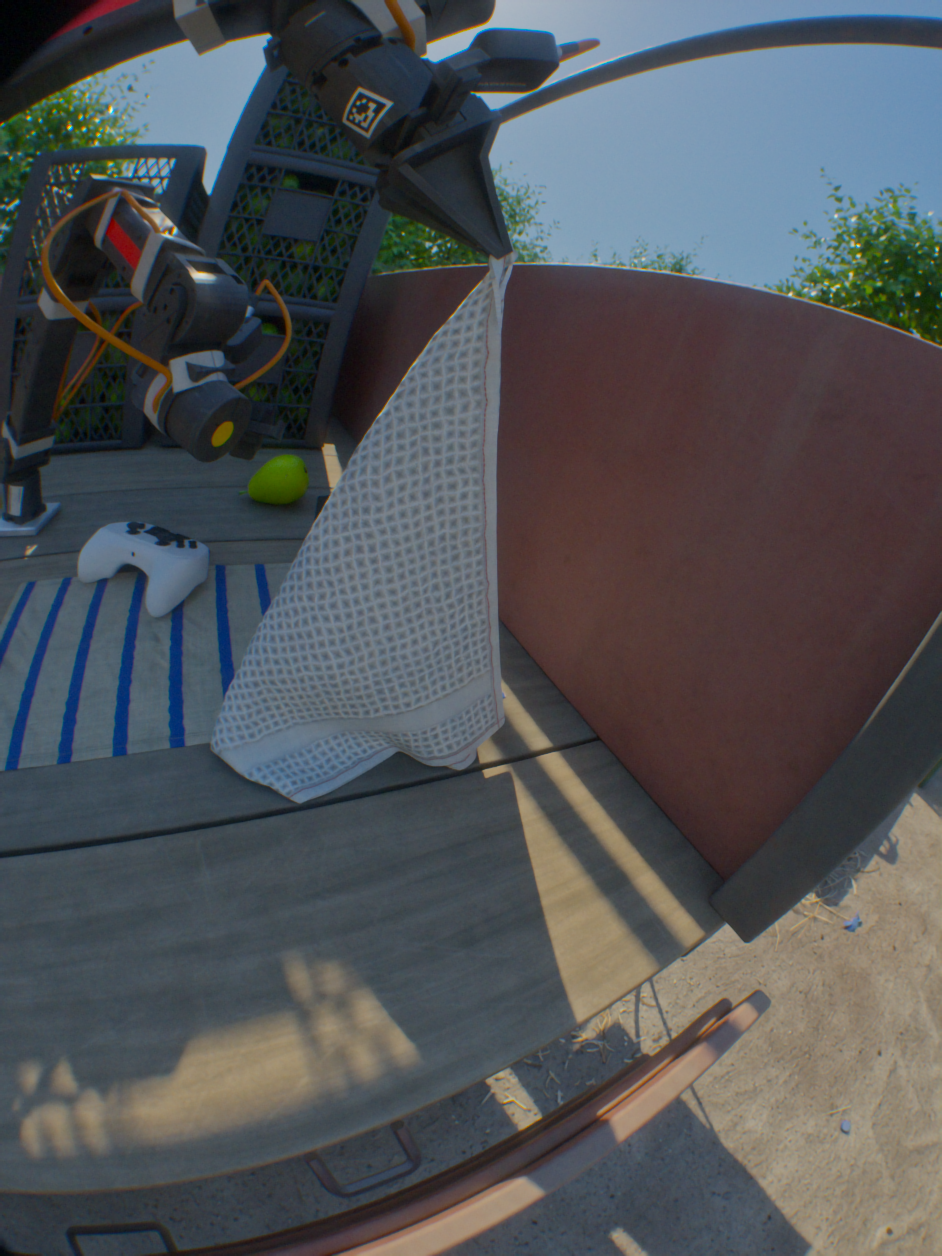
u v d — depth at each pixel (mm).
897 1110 750
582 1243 447
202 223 438
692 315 339
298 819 287
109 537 347
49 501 408
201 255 228
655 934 317
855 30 123
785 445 303
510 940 279
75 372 449
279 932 221
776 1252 437
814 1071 846
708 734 381
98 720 254
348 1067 178
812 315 265
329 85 101
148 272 196
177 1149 96
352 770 335
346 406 1086
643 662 425
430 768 371
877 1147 658
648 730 428
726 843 374
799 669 318
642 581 417
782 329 285
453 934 269
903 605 258
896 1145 658
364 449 247
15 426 263
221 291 232
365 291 1008
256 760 294
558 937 292
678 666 397
